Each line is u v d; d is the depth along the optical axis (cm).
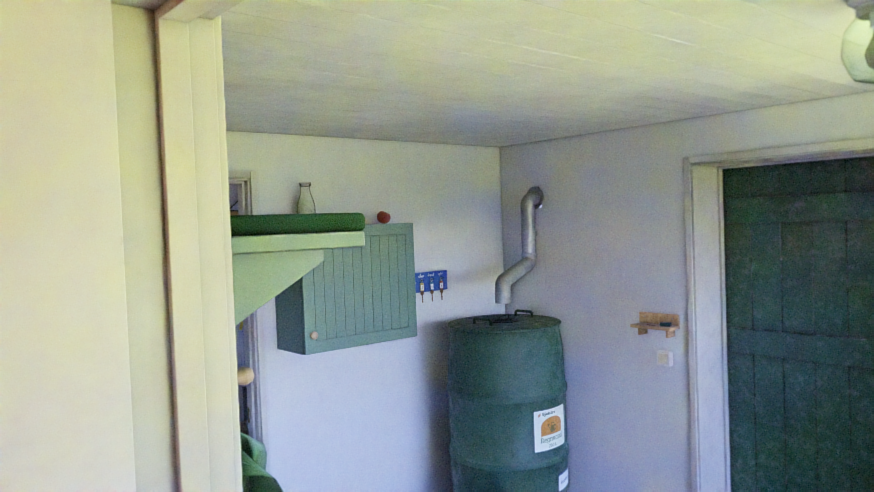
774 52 179.9
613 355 334.9
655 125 311.8
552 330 318.0
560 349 322.2
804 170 287.4
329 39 151.5
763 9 141.4
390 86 205.3
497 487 309.3
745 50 176.5
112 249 58.2
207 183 68.1
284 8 129.1
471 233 372.2
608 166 331.9
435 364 355.7
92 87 57.2
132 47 63.6
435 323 355.7
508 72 192.1
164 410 65.4
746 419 311.2
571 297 352.6
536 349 309.7
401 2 128.1
